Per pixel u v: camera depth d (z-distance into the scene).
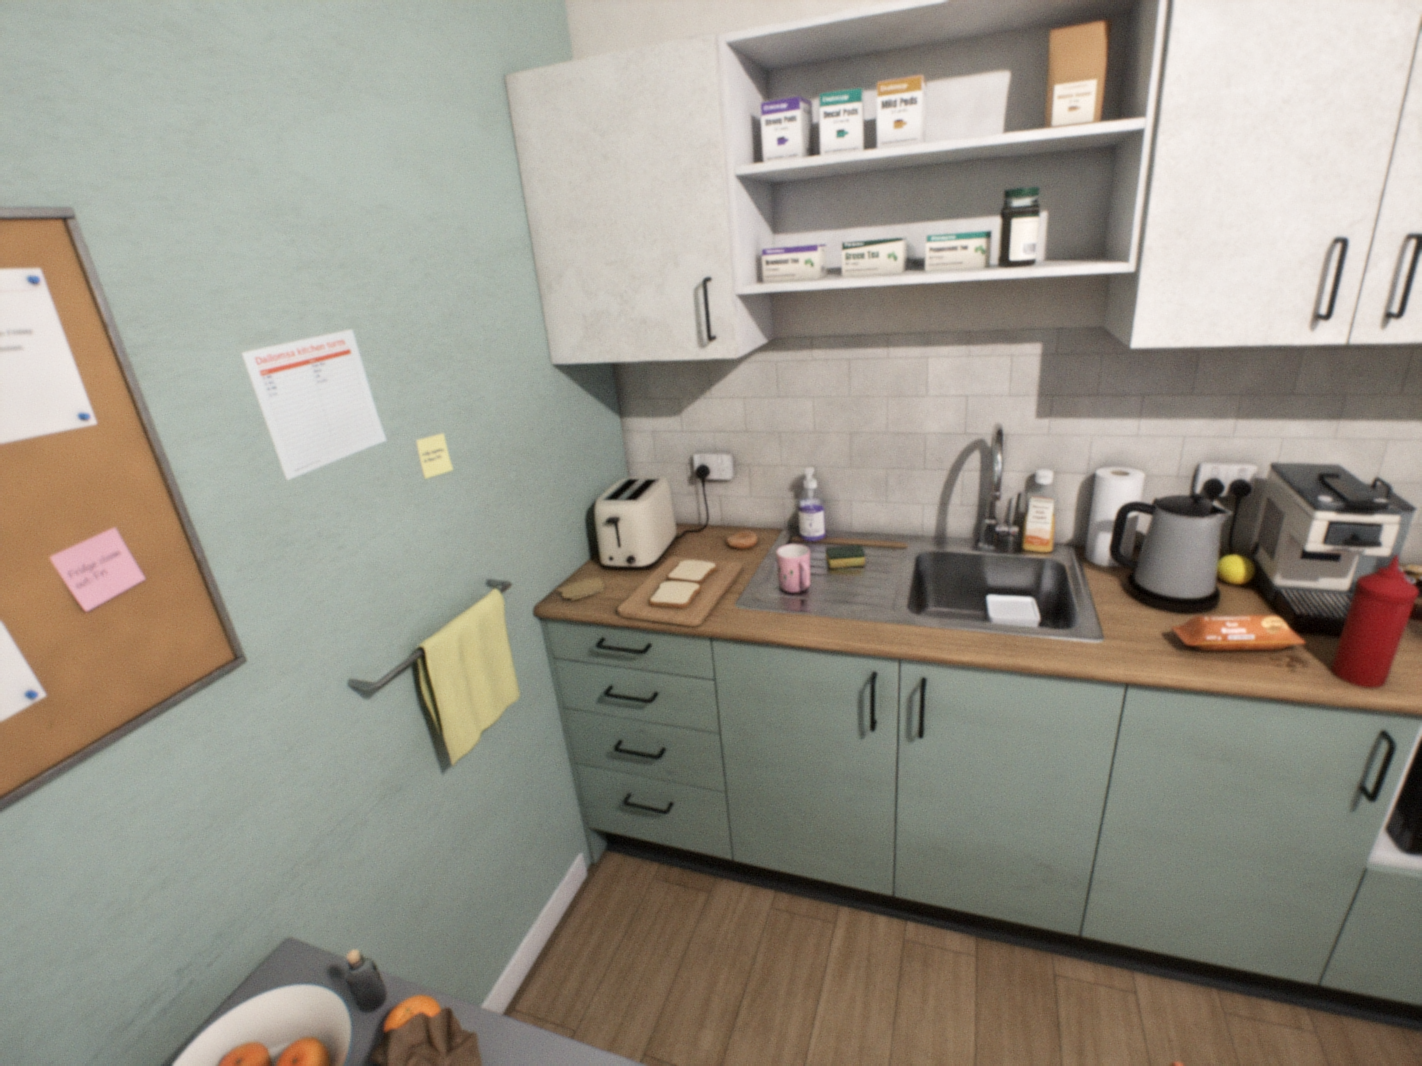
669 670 1.676
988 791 1.507
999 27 1.396
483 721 1.454
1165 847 1.416
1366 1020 1.478
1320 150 1.106
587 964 1.774
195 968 0.971
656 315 1.601
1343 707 1.194
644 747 1.808
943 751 1.506
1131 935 1.530
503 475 1.587
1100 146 1.445
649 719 1.763
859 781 1.615
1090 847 1.476
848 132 1.445
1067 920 1.572
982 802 1.524
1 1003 0.760
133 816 0.888
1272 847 1.338
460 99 1.383
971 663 1.380
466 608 1.491
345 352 1.163
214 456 0.966
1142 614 1.462
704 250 1.506
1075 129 1.222
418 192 1.295
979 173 1.550
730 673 1.618
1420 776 1.252
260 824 1.060
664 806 1.871
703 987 1.694
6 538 0.742
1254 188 1.154
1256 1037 1.472
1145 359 1.584
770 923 1.843
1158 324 1.279
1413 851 1.271
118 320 0.843
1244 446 1.583
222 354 0.968
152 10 0.852
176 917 0.944
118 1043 0.877
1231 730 1.276
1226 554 1.682
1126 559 1.558
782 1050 1.542
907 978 1.672
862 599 1.634
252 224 0.997
